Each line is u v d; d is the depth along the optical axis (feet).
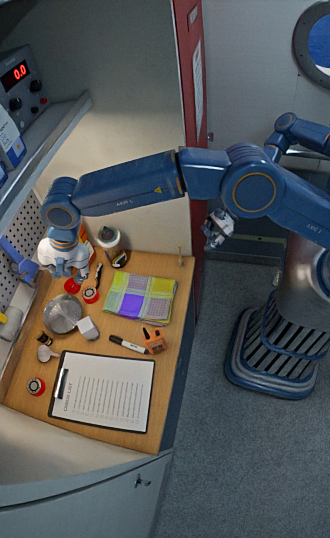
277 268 6.488
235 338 5.241
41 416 2.616
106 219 3.320
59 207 1.465
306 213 1.384
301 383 4.309
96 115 2.211
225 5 2.636
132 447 2.368
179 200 2.815
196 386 5.238
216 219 3.230
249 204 1.345
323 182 4.348
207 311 6.130
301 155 3.823
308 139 2.701
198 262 4.529
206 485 4.115
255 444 4.422
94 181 1.446
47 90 2.079
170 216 3.037
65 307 3.308
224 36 2.971
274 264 6.477
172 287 3.230
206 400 5.053
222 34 2.955
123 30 1.601
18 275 2.782
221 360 5.467
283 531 3.272
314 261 2.264
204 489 4.075
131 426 2.476
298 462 4.056
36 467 0.739
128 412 2.560
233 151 1.385
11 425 1.475
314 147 2.730
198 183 1.350
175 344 2.925
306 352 3.564
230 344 5.230
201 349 5.660
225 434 4.625
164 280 3.323
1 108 1.437
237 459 4.316
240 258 6.590
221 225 3.194
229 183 1.297
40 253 1.857
